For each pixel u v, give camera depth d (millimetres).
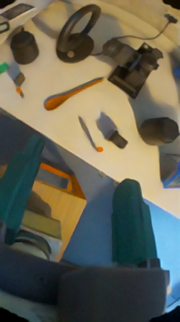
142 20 464
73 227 758
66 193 742
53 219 678
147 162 596
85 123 552
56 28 504
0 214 61
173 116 602
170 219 1668
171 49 541
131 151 583
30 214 607
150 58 368
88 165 1479
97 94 551
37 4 380
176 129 455
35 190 720
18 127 1362
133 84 458
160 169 607
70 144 550
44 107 516
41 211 703
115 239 109
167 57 584
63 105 537
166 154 599
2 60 484
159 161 604
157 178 607
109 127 565
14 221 63
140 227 97
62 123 541
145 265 77
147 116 584
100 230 1542
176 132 456
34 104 522
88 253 1545
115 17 522
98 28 529
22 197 74
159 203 618
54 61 518
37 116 527
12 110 511
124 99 566
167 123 449
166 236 1683
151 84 579
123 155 579
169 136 452
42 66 514
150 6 340
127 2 382
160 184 612
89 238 1532
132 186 125
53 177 1440
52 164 1431
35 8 380
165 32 470
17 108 513
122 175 584
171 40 489
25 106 517
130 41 554
